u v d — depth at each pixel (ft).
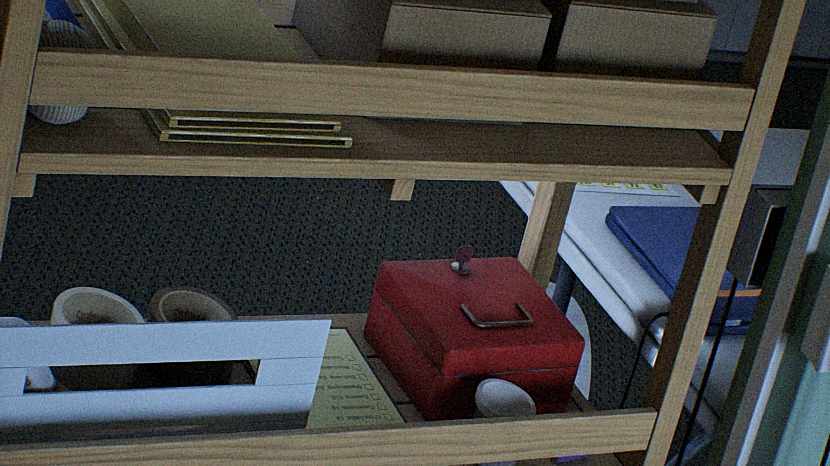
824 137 7.155
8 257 12.310
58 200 13.010
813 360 7.174
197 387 6.728
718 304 8.508
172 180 13.675
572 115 6.745
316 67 6.149
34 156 5.773
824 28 18.939
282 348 6.834
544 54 6.976
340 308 13.084
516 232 14.658
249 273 13.063
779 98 18.307
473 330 7.588
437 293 7.717
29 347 6.319
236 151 6.159
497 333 7.627
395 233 14.081
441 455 7.095
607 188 9.217
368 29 6.584
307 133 6.321
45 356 6.363
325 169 6.317
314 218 13.885
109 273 12.536
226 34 6.438
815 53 19.016
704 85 7.000
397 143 6.541
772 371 7.409
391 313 7.707
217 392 6.772
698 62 7.250
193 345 6.641
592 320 14.007
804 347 7.212
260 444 6.659
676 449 13.039
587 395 10.575
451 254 14.101
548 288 10.557
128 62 5.811
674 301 7.499
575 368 7.818
